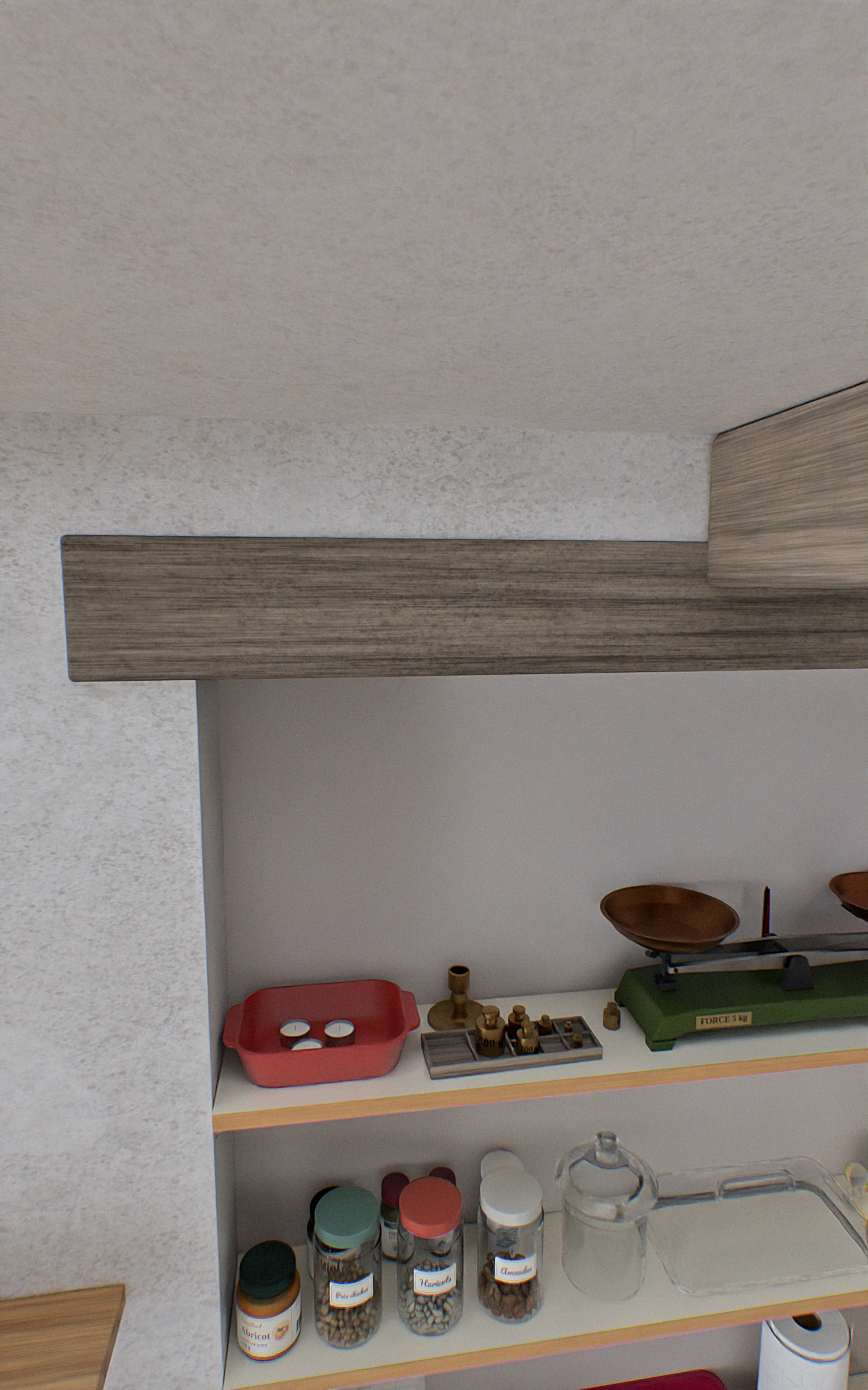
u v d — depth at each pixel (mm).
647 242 370
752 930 1146
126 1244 866
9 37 231
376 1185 1104
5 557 755
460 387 646
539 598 832
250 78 250
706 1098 1171
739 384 635
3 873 794
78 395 677
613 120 272
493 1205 971
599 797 1080
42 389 656
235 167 304
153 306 457
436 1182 1008
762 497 750
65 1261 858
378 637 810
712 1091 1171
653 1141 1166
